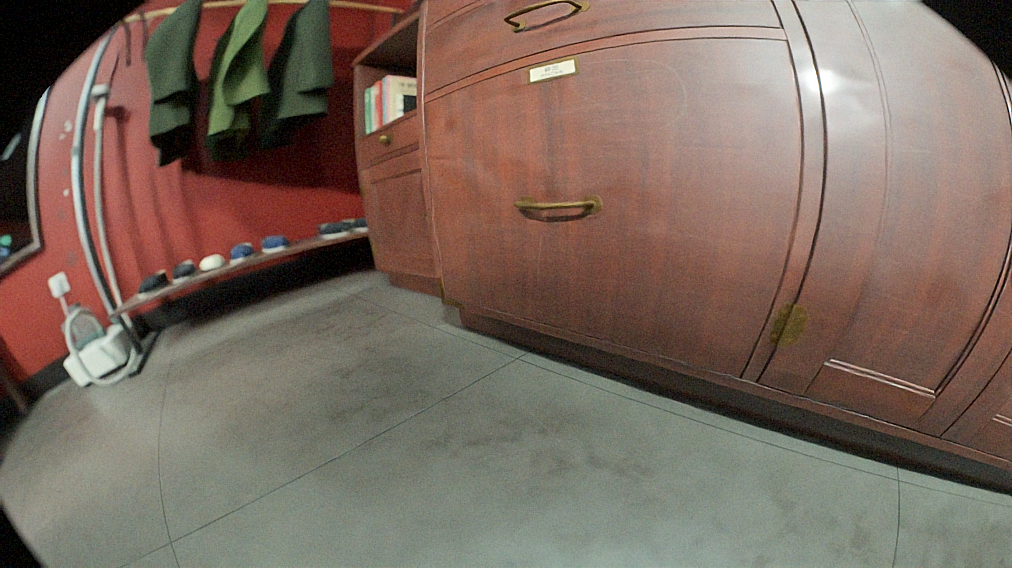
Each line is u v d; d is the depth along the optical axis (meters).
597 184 0.283
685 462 0.285
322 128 0.859
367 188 0.702
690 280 0.281
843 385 0.217
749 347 0.274
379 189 0.681
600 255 0.329
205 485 0.208
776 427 0.313
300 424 0.343
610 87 0.204
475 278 0.480
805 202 0.175
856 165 0.125
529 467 0.296
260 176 0.791
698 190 0.228
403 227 0.696
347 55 0.665
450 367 0.482
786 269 0.216
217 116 0.316
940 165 0.068
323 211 1.082
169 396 0.357
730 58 0.122
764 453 0.277
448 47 0.246
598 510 0.240
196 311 0.800
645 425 0.347
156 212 0.519
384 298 0.814
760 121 0.154
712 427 0.331
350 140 0.987
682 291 0.293
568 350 0.481
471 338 0.573
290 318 0.712
